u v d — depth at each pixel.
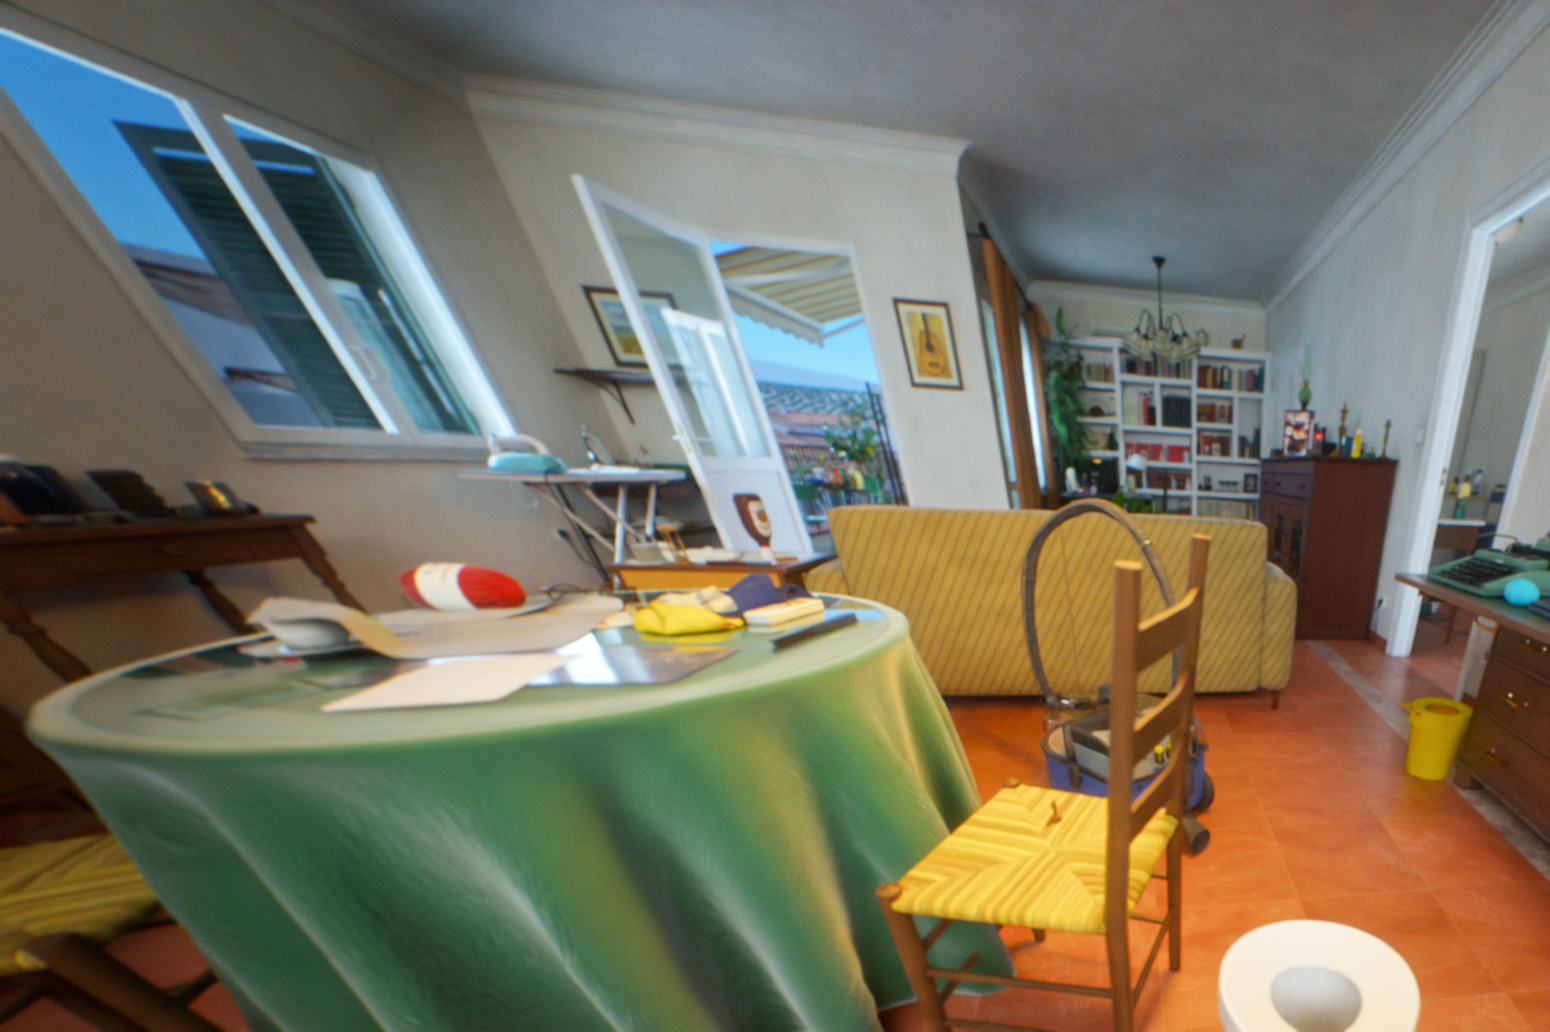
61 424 1.903
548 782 0.666
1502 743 1.934
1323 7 2.323
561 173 3.350
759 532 2.143
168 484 2.108
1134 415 6.603
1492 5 2.272
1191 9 2.368
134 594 2.023
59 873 0.831
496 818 0.648
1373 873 1.711
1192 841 1.701
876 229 3.675
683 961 0.840
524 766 0.648
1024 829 1.031
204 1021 0.814
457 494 3.016
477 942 0.748
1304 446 4.116
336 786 0.604
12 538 1.540
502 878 0.682
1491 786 2.012
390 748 0.593
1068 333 6.358
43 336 1.880
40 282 1.880
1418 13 2.329
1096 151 3.476
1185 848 1.781
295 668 0.772
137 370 2.056
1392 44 2.502
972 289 3.898
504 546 3.227
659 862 0.797
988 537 2.208
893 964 1.112
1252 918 1.515
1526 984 1.356
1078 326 6.340
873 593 2.247
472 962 0.750
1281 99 2.906
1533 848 1.869
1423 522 3.409
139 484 1.884
